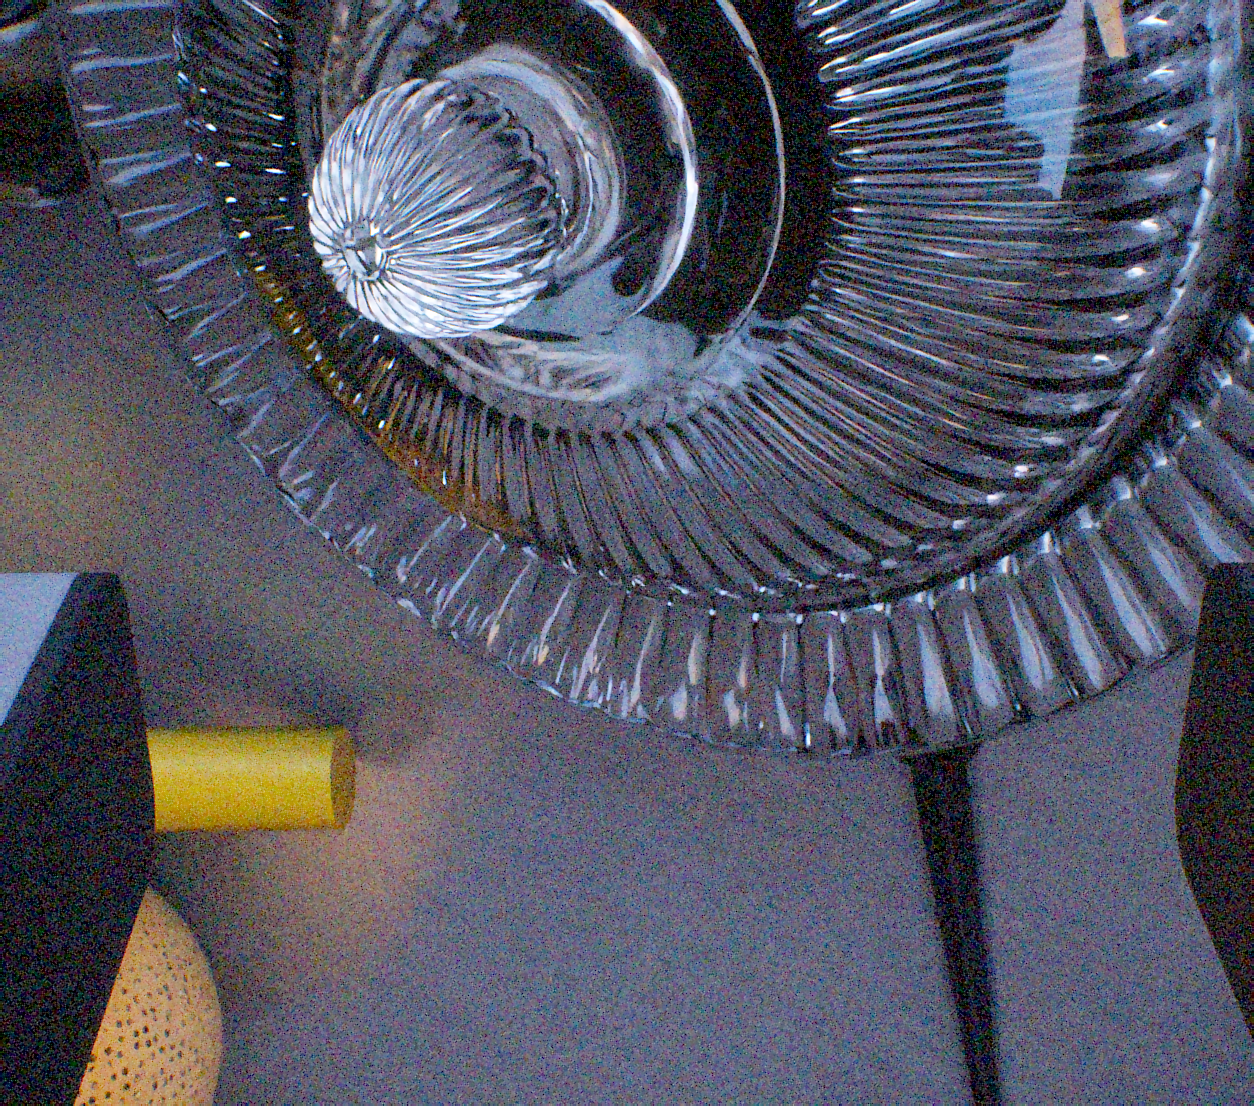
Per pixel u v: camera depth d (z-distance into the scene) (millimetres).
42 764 103
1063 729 315
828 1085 371
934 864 335
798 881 353
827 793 342
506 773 374
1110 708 310
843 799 341
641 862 368
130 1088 381
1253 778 112
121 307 366
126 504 388
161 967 398
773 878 355
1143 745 310
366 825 397
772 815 349
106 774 115
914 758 323
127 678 120
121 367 373
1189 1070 333
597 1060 396
